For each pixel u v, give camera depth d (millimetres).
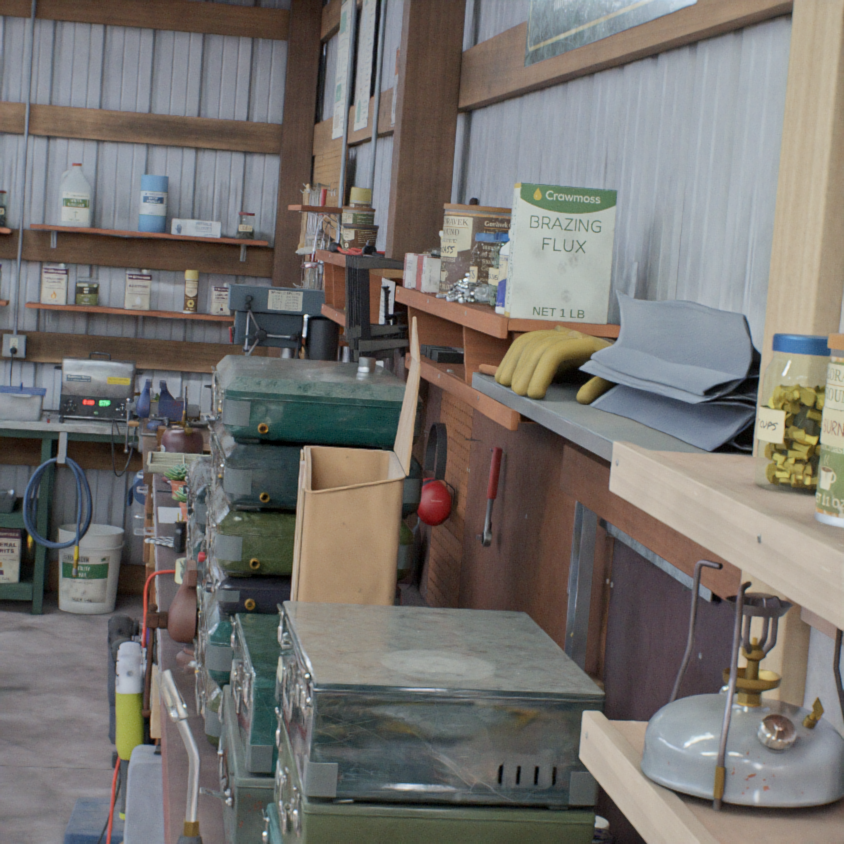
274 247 9359
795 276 1896
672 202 3035
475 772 2167
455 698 2154
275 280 9289
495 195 4590
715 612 2483
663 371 2199
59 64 9242
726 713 1652
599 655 3066
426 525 4903
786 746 1646
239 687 2830
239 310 6492
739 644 1655
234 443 3337
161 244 9339
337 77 8212
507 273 3086
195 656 3767
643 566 2840
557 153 3909
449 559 4527
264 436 3284
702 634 2533
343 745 2143
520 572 3712
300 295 6513
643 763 1732
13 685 7541
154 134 9282
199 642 3514
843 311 1841
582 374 2795
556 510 3436
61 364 9370
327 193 8119
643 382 2237
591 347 2530
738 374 2032
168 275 9395
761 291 2577
